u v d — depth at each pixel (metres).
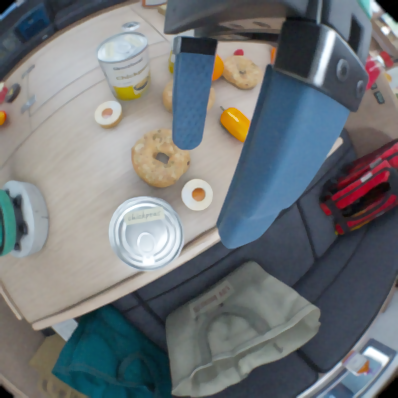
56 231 0.229
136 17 0.238
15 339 0.208
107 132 0.244
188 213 0.270
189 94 0.076
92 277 0.241
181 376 0.240
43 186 0.222
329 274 0.554
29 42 0.315
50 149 0.223
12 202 0.157
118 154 0.249
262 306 0.328
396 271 0.261
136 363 0.318
